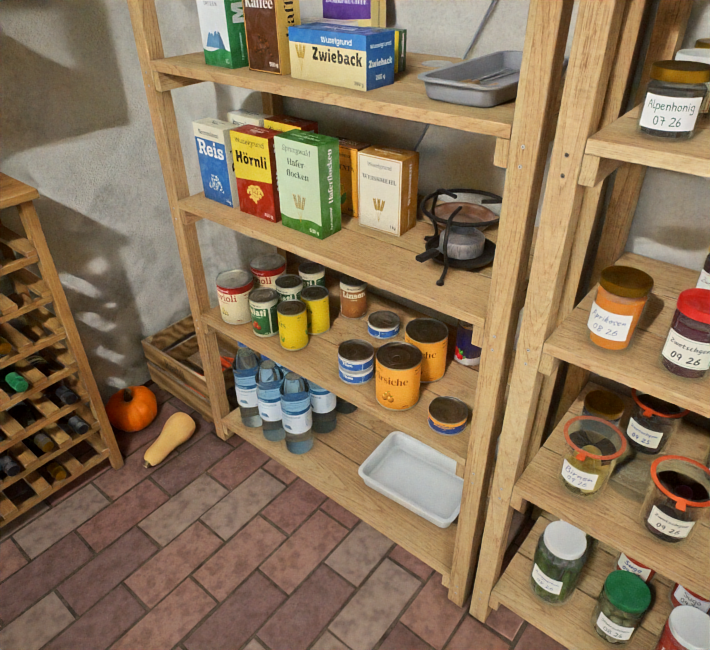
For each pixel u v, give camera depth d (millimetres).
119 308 1962
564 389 1357
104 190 1773
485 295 1030
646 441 1127
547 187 793
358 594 1453
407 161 1157
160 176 1911
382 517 1524
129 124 1769
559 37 709
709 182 1022
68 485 1759
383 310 1552
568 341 911
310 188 1179
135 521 1647
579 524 1037
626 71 980
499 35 1140
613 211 1099
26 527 1637
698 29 933
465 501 1219
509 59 1064
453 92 870
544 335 906
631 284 827
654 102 696
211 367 1729
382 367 1232
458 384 1351
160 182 1919
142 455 1856
